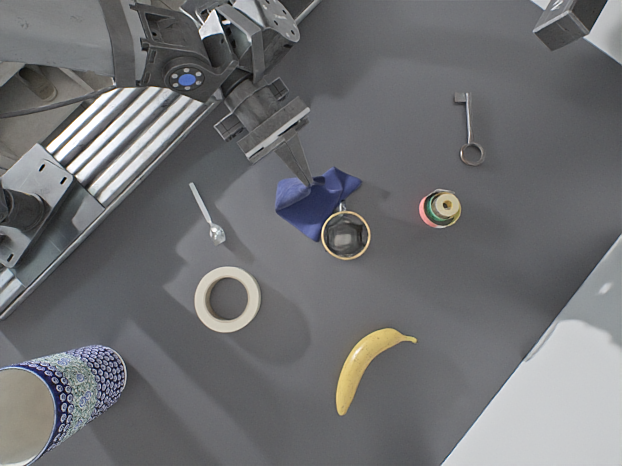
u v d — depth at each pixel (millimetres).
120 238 604
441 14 657
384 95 634
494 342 561
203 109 621
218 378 563
